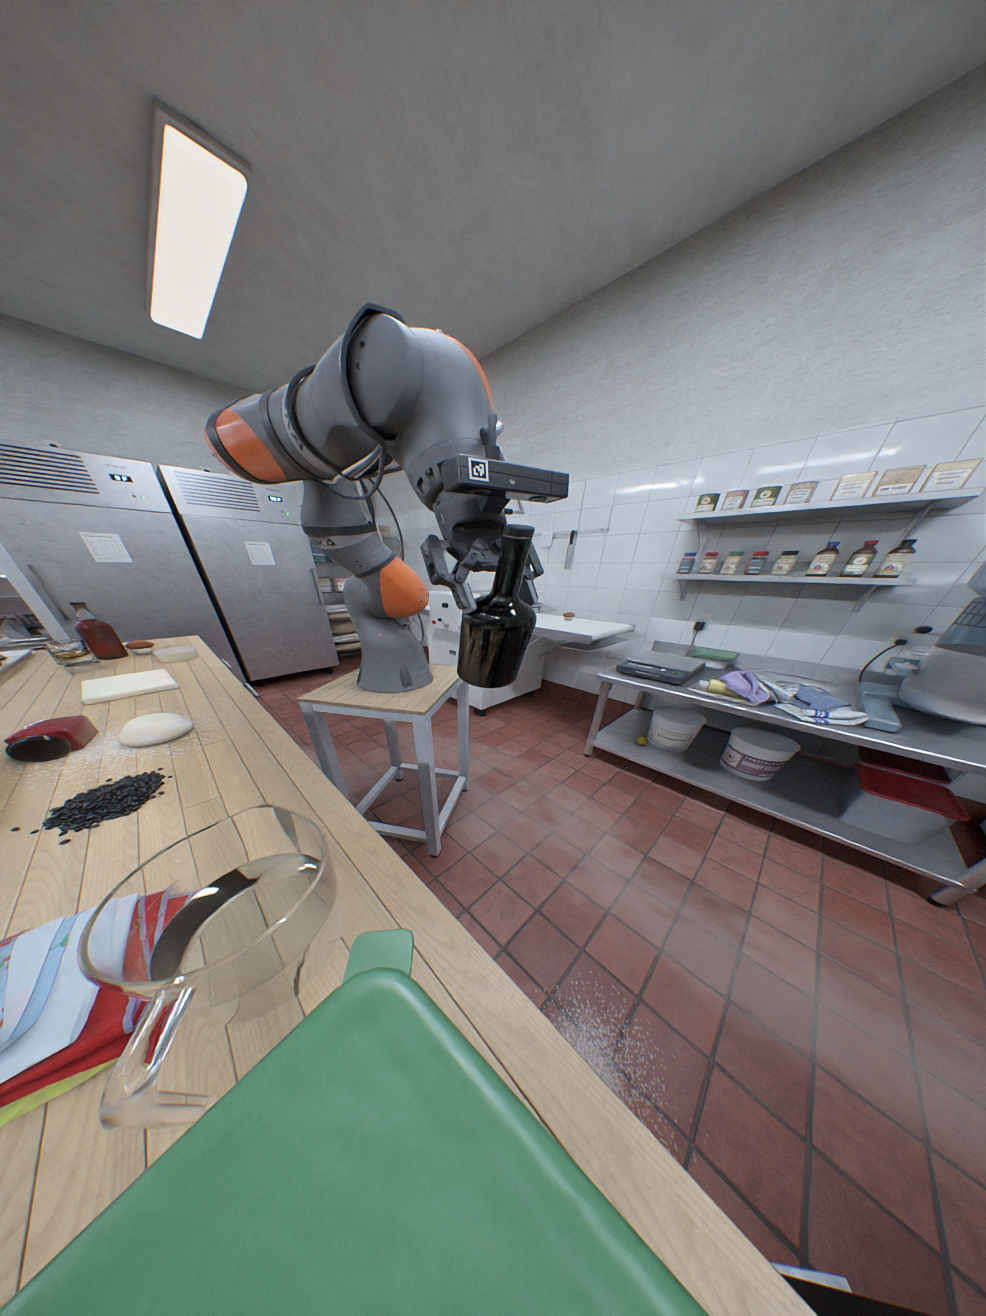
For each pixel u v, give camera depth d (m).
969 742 0.964
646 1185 0.175
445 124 0.991
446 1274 0.083
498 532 0.360
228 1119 0.105
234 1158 0.099
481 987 0.257
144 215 1.264
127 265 1.477
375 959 0.149
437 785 1.577
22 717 0.691
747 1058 0.706
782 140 1.016
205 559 2.162
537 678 2.568
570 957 0.885
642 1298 0.080
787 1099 0.651
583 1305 0.080
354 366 0.276
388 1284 0.082
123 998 0.239
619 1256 0.085
